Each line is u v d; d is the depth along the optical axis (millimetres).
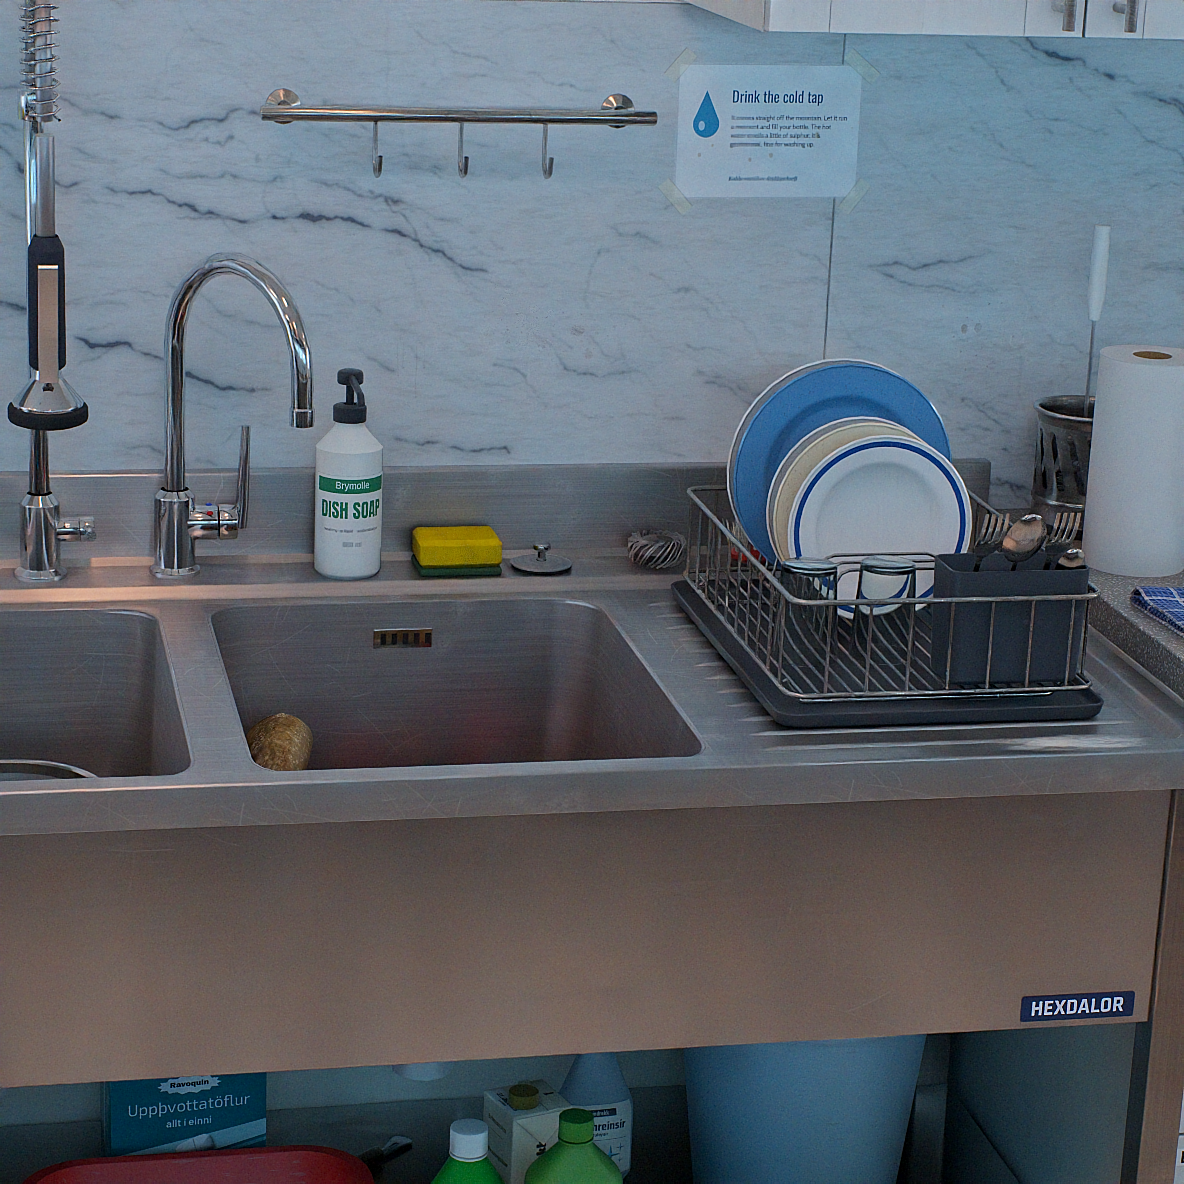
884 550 2954
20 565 3064
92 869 2512
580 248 3157
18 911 2509
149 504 3114
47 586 3035
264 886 2550
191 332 3094
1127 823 2715
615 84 3114
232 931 2556
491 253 3138
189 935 2548
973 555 2798
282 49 3028
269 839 2538
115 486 3101
